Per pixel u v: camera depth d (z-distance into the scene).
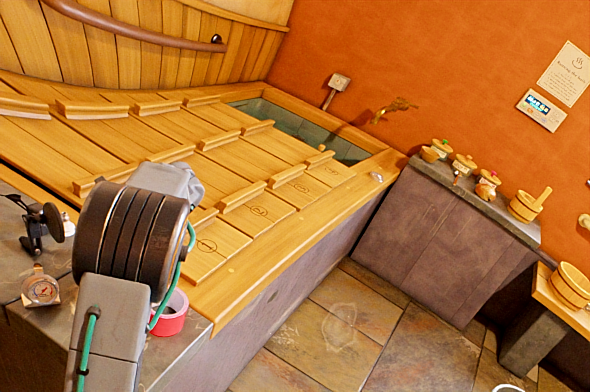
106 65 1.159
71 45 1.067
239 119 1.494
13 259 0.676
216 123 1.386
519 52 1.677
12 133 0.849
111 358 0.333
